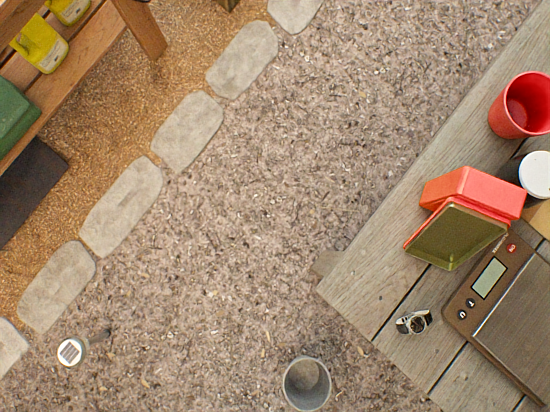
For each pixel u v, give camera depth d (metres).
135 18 1.507
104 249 1.745
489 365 0.862
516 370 0.830
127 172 1.771
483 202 0.699
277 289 1.744
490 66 0.926
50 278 1.735
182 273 1.748
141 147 1.789
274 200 1.774
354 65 1.823
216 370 1.716
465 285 0.855
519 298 0.842
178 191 1.776
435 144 0.899
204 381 1.713
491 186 0.701
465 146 0.899
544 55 0.916
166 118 1.800
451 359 0.864
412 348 0.865
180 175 1.781
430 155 0.897
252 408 1.705
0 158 1.524
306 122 1.802
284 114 1.804
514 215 0.698
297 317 1.735
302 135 1.797
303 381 1.709
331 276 0.876
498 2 1.848
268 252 1.756
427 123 1.803
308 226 1.765
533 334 0.836
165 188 1.776
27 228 1.760
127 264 1.750
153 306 1.736
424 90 1.815
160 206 1.770
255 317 1.734
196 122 1.789
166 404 1.705
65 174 1.779
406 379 1.716
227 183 1.779
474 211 0.714
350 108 1.807
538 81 0.831
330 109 1.807
